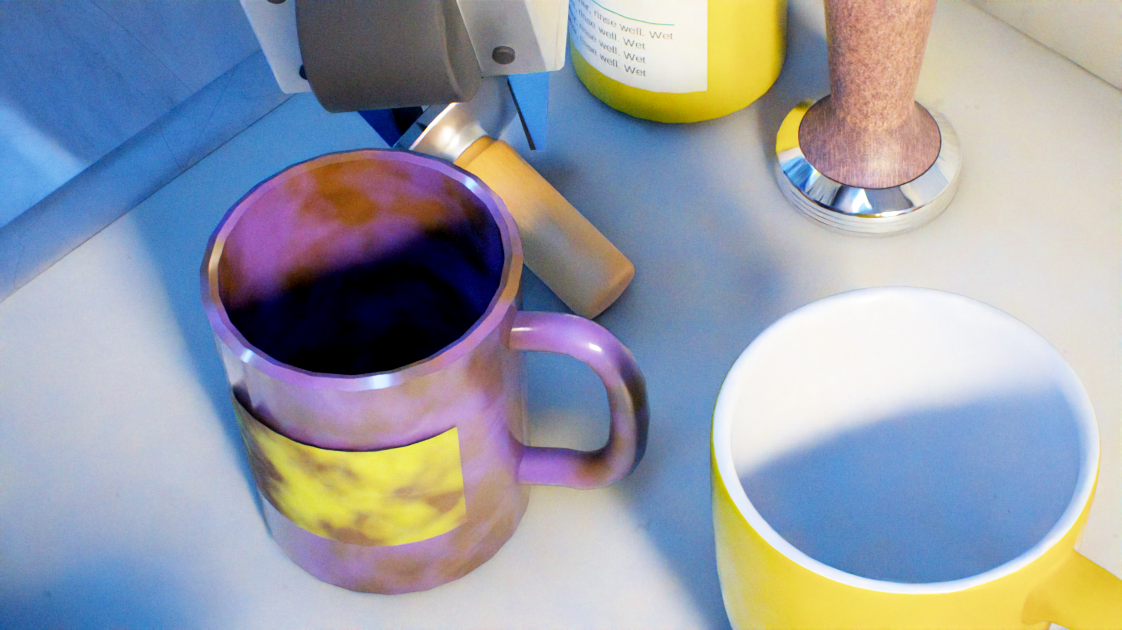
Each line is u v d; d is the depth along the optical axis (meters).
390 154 0.604
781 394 0.559
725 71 0.721
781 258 0.701
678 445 0.657
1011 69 0.750
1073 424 0.528
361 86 0.590
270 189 0.598
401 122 0.674
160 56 0.876
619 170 0.727
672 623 0.619
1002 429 0.565
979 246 0.701
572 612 0.623
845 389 0.571
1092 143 0.727
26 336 0.693
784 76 0.752
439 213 0.613
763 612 0.527
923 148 0.703
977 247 0.701
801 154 0.709
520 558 0.635
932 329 0.555
